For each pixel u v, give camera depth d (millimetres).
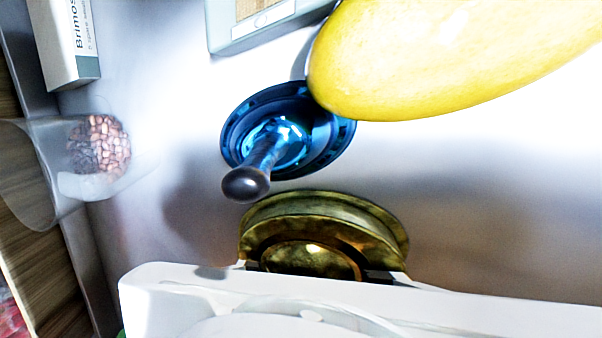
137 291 125
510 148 112
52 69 258
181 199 252
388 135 137
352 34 93
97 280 412
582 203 106
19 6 284
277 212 168
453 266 139
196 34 183
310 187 171
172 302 110
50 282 431
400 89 88
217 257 249
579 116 99
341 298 99
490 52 72
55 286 440
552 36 67
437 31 76
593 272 110
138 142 261
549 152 106
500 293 131
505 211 120
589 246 108
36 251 406
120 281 144
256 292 115
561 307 74
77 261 374
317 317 93
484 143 117
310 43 144
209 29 135
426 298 89
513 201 117
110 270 408
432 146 128
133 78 235
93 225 390
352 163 151
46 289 425
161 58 209
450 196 130
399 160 137
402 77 86
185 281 141
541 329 68
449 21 74
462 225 131
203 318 100
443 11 74
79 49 233
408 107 92
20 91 290
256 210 199
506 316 75
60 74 252
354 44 92
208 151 212
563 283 117
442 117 122
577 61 95
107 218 356
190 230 259
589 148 100
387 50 85
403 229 145
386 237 133
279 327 54
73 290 475
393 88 90
